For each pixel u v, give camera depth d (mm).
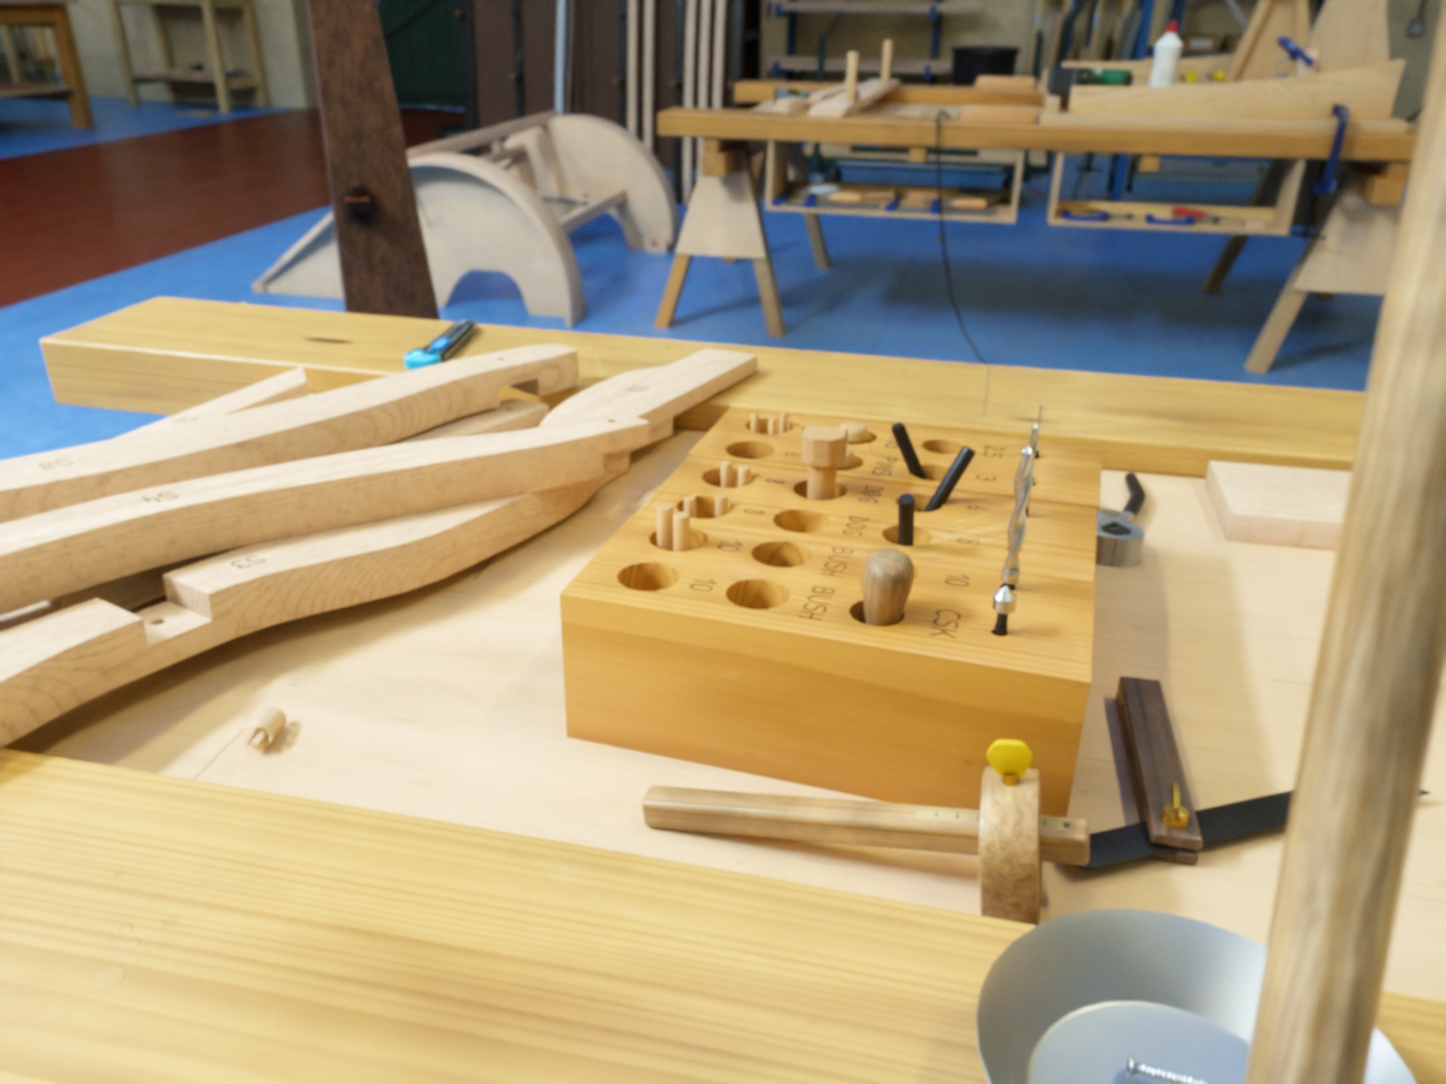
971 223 5435
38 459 811
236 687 723
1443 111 243
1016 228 5335
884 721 609
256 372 1231
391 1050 447
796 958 490
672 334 3717
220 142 7494
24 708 624
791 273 4496
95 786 588
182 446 844
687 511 743
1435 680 260
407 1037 452
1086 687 566
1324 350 3620
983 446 846
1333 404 1136
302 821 565
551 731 685
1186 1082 423
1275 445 1036
